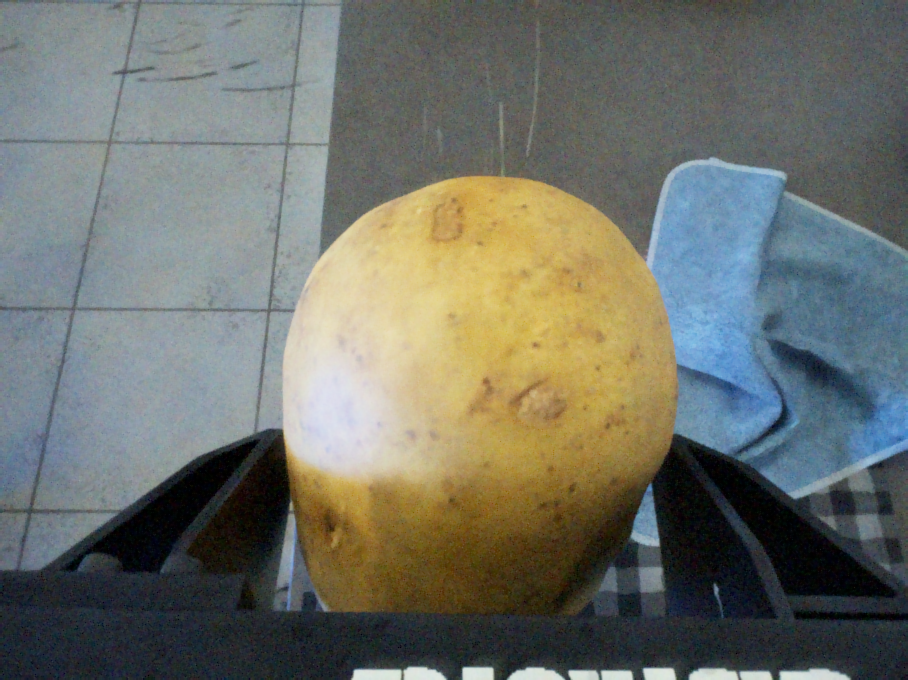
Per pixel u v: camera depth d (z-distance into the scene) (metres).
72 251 1.315
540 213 0.094
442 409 0.082
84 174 1.372
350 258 0.094
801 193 0.350
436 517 0.087
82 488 1.166
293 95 1.444
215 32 1.496
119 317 1.270
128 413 1.210
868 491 0.299
